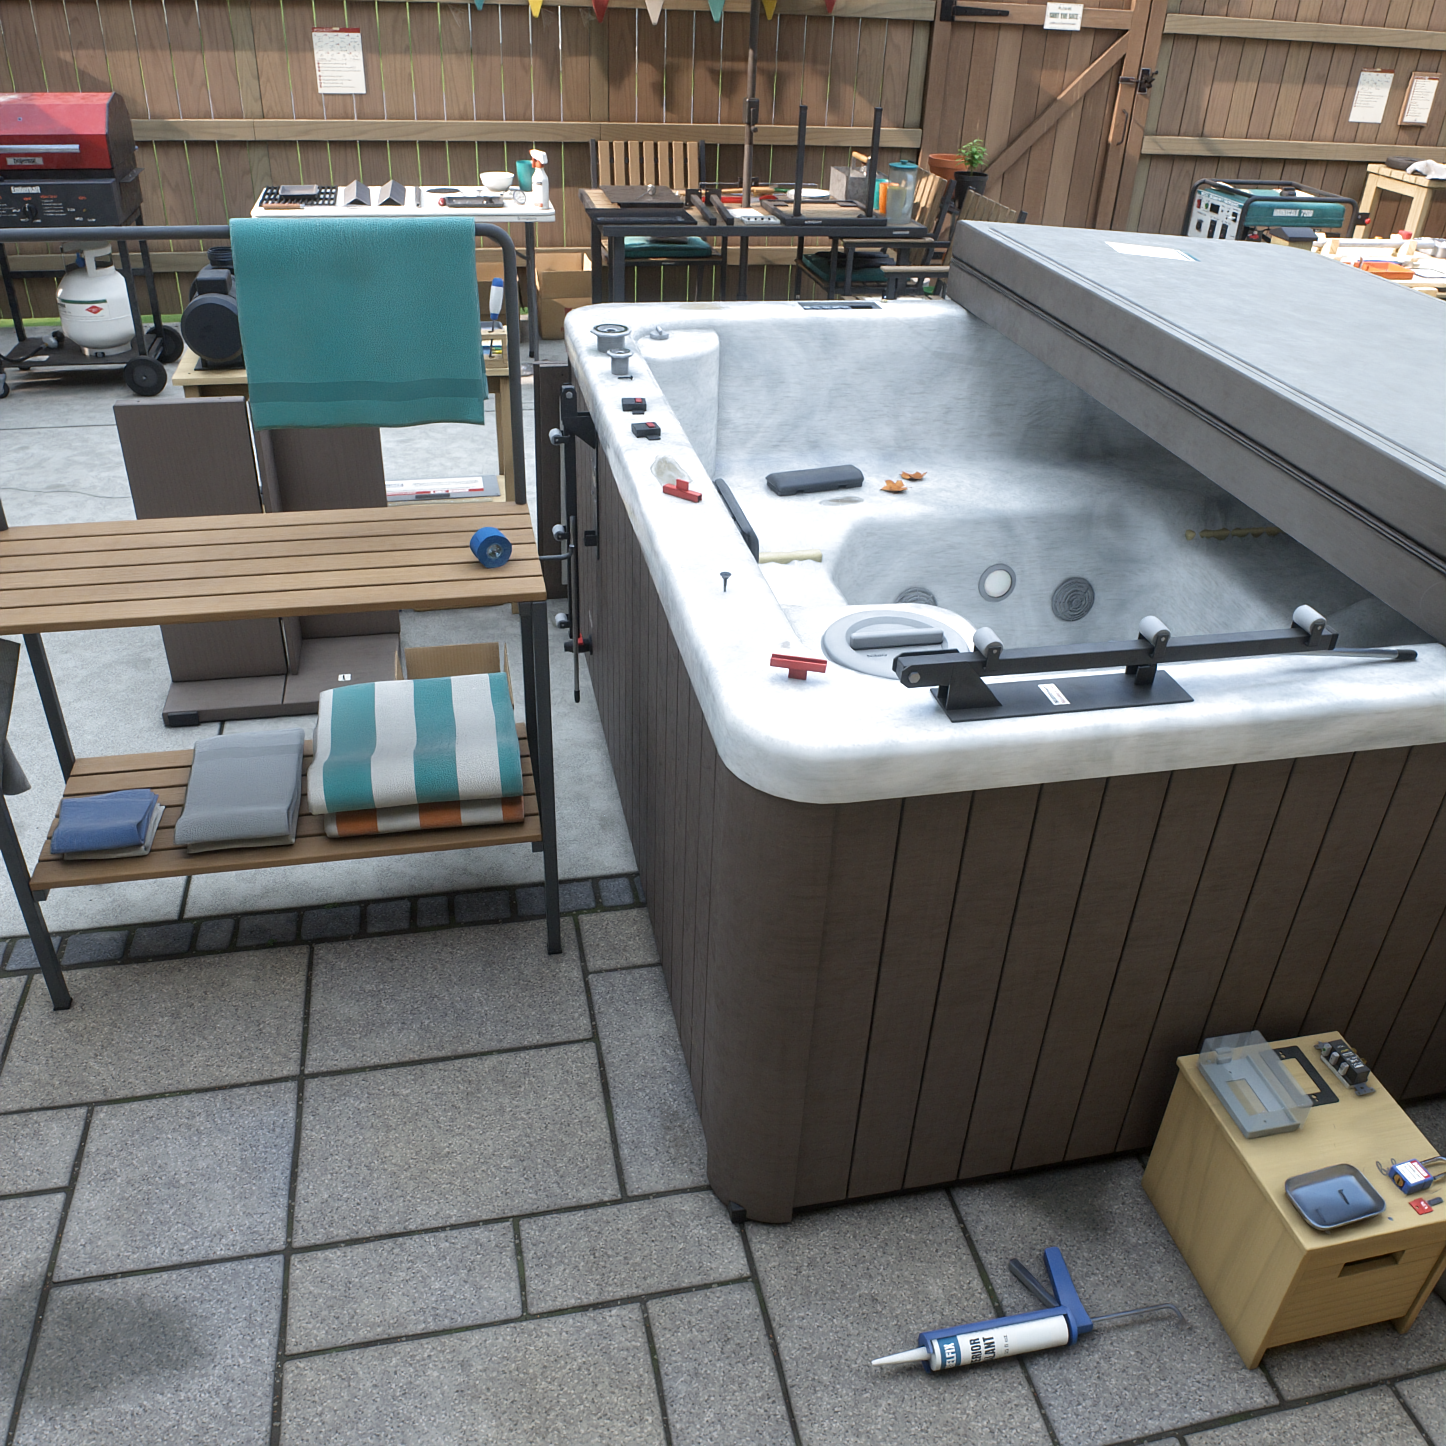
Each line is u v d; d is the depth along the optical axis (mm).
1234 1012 1964
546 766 2259
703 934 1937
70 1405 1686
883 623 1838
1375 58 6850
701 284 6524
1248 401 2194
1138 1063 1978
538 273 6372
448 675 2971
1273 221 6377
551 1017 2351
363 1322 1817
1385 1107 1858
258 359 2125
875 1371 1789
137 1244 1903
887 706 1582
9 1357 1739
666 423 2454
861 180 5672
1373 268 4615
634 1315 1848
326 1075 2211
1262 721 1625
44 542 2159
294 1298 1843
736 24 6069
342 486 3240
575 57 5990
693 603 1803
